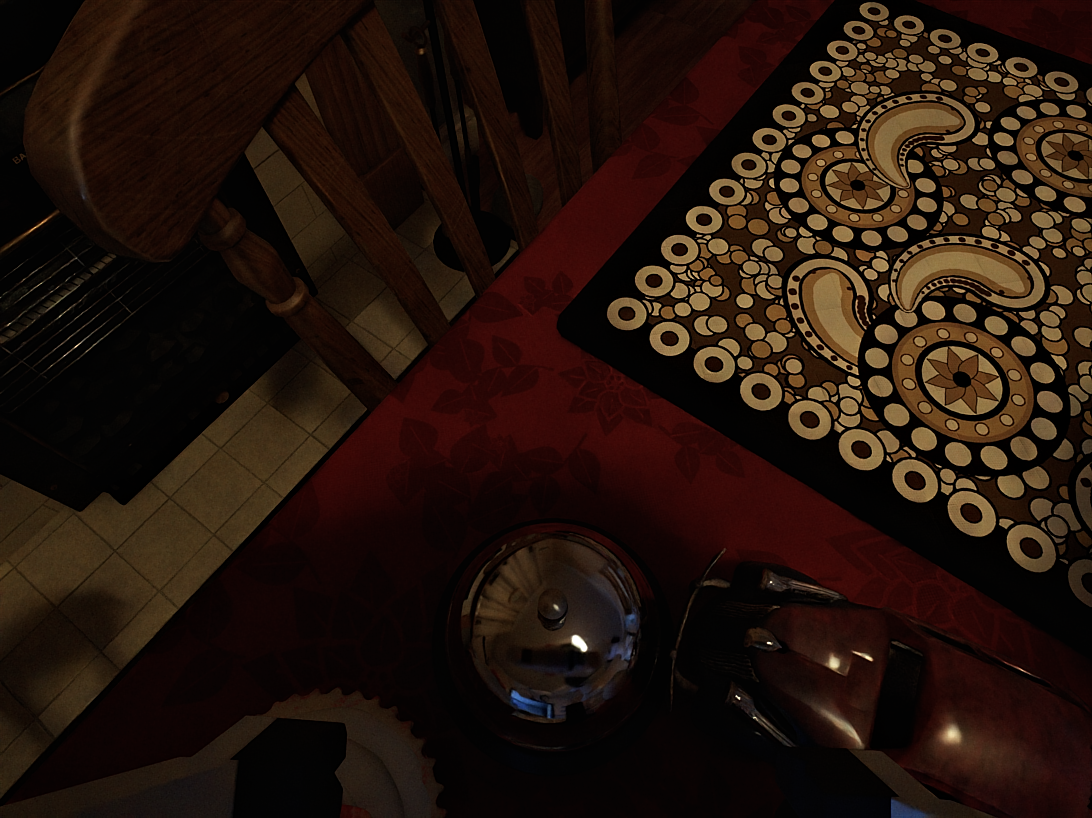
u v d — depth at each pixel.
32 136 0.240
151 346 0.952
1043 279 0.290
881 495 0.242
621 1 1.389
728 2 1.656
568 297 0.291
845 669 0.184
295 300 0.363
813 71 0.359
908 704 0.201
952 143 0.332
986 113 0.342
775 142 0.332
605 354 0.272
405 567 0.234
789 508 0.244
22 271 0.802
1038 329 0.277
